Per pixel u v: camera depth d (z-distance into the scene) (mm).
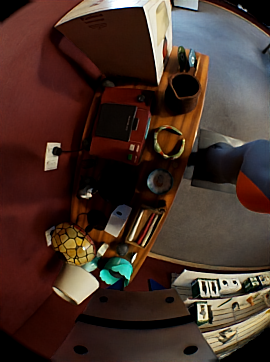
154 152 531
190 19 681
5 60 94
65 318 416
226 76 883
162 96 477
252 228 1102
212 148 581
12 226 310
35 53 168
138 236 615
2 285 176
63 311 474
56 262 658
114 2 76
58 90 351
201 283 840
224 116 1015
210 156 573
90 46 255
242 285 806
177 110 405
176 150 508
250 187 254
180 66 378
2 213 262
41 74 244
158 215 570
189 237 1336
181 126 484
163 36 239
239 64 756
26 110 266
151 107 439
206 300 573
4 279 204
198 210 1260
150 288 95
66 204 674
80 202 668
